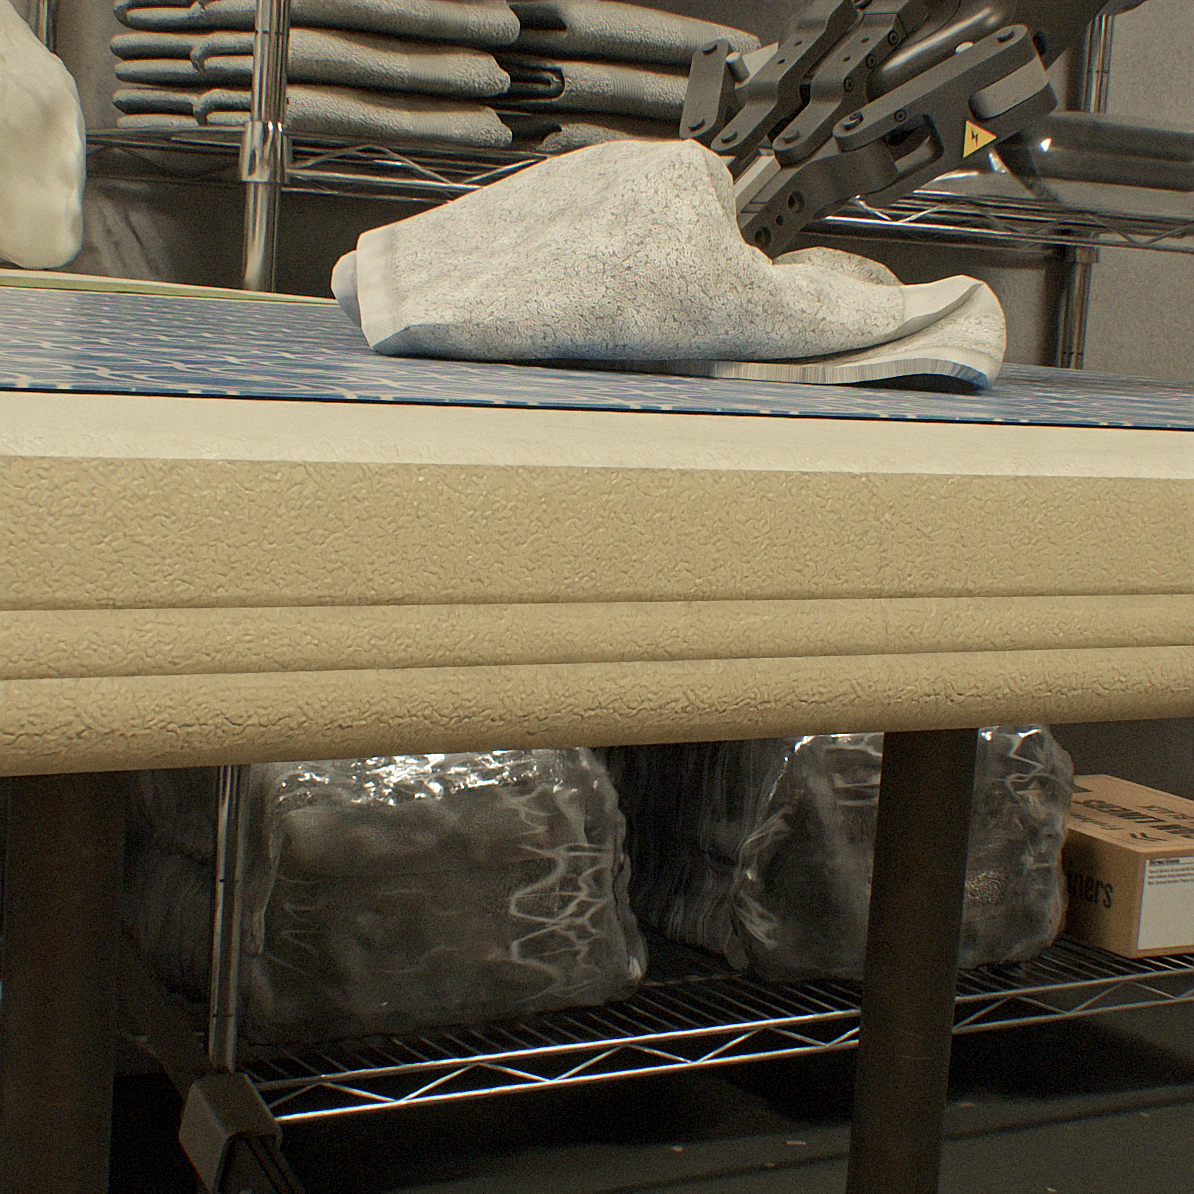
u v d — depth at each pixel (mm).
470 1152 2266
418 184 1905
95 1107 564
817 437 442
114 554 340
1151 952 2502
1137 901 2483
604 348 633
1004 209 2407
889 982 692
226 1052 1928
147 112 2208
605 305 628
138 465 342
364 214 2411
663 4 2555
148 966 825
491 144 2005
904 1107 694
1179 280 2986
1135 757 3058
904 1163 696
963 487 419
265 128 1836
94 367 486
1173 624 448
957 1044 2695
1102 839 2522
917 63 736
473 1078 2473
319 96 1933
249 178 1841
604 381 580
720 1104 2446
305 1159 2221
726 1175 2252
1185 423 567
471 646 372
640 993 2713
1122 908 2496
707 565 392
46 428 343
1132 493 440
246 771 1905
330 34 1942
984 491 422
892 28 740
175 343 632
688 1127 2373
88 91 2250
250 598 352
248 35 1971
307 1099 2379
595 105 2070
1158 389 802
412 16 1961
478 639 372
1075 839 2556
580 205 659
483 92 2003
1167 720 3078
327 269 2398
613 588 384
